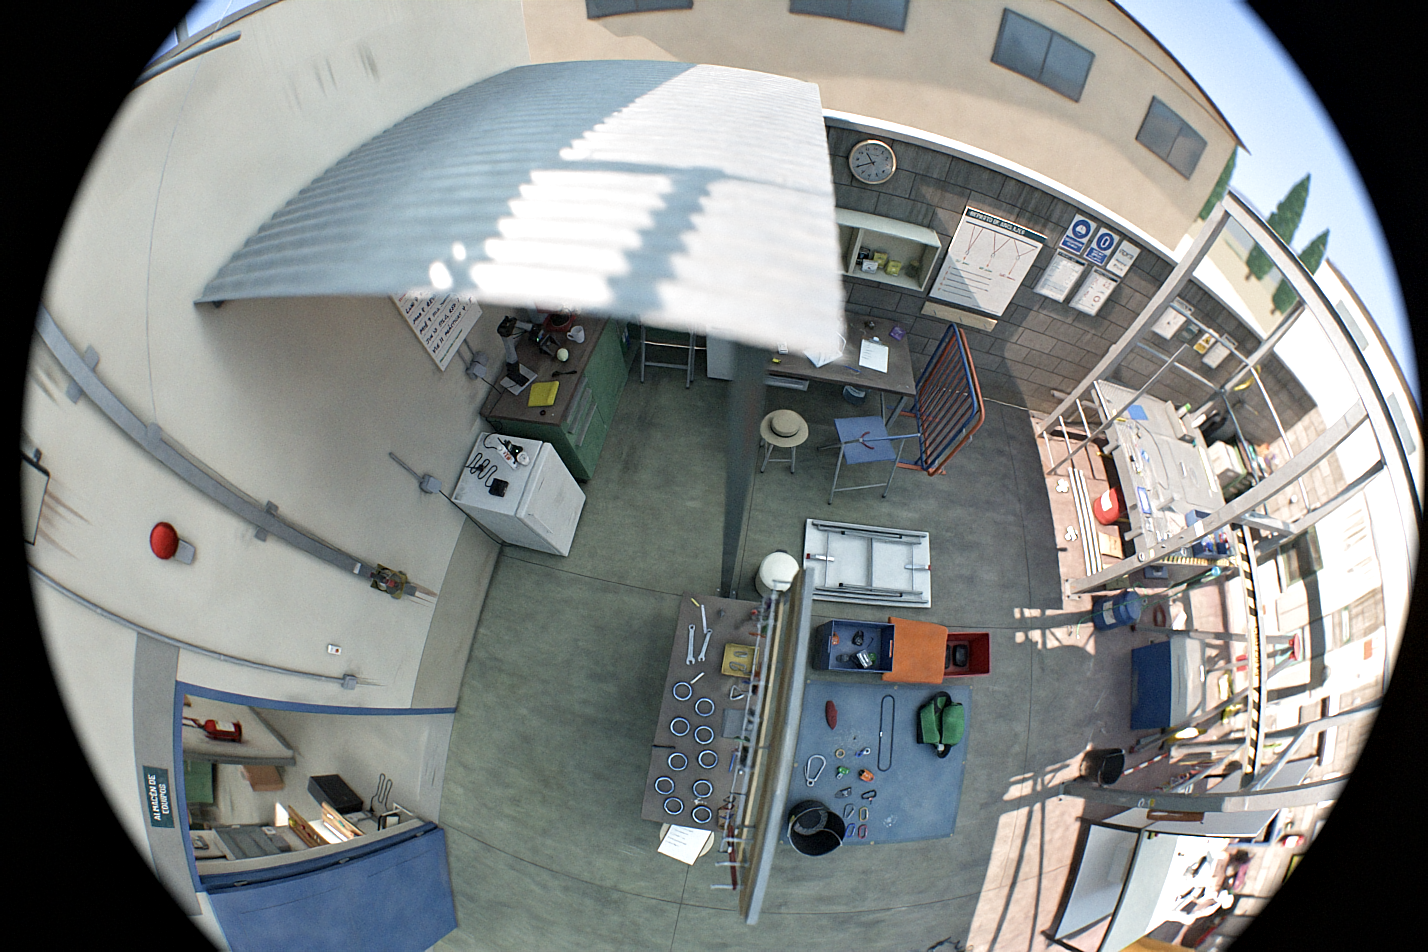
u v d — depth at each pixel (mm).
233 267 545
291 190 717
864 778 2089
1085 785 1697
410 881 1171
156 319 334
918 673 2227
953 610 2674
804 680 2471
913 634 2342
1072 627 2522
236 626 731
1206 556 1740
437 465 2065
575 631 2600
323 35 403
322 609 1223
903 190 2132
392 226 607
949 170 1909
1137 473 2164
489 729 2207
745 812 1223
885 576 2782
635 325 3622
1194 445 2311
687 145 877
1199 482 2134
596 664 2497
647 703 2385
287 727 1832
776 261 634
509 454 2142
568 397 2438
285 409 1002
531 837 1839
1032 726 2173
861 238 2314
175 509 503
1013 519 3023
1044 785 1905
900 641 2336
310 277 530
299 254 561
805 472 3223
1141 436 2333
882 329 3011
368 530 1548
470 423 2335
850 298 3030
